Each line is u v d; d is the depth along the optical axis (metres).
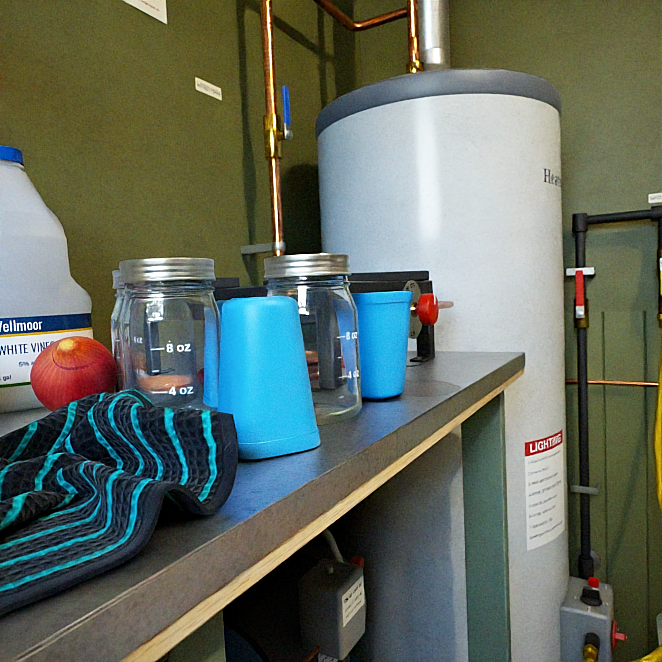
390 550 1.017
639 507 1.316
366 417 0.439
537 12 1.345
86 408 0.356
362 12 1.575
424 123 0.931
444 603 0.981
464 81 0.916
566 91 1.326
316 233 1.362
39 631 0.168
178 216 0.957
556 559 1.039
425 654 0.999
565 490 1.080
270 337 0.341
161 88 0.926
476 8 1.416
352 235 1.022
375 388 0.500
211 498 0.261
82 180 0.793
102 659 0.180
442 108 0.924
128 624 0.189
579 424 1.321
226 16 1.073
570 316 1.360
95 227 0.812
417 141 0.936
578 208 1.333
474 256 0.937
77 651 0.172
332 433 0.393
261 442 0.336
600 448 1.349
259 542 0.254
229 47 1.080
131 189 0.869
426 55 1.125
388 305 0.491
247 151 1.127
